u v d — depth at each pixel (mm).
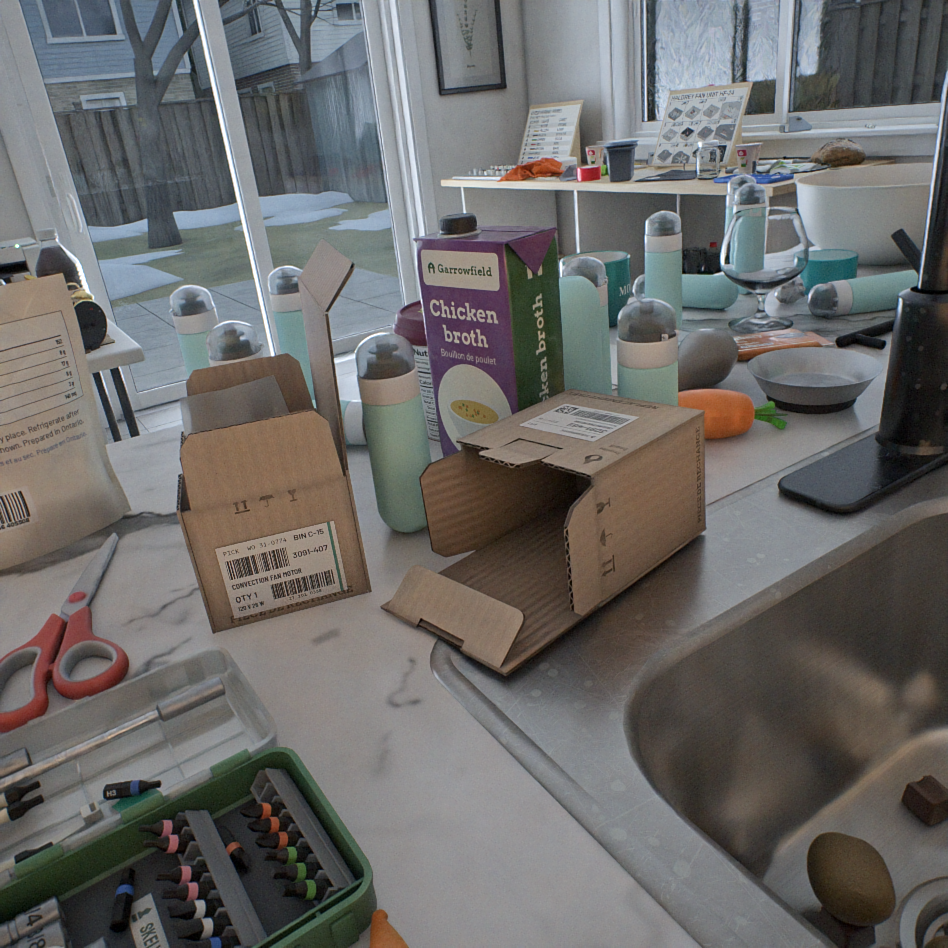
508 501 535
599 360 630
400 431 521
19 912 306
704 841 308
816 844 471
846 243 1124
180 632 482
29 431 564
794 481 556
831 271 1015
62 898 313
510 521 541
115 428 2509
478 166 4396
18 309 555
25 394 562
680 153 3392
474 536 520
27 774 366
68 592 540
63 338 578
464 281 546
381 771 362
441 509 502
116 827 322
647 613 446
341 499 470
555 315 564
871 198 1066
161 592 527
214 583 465
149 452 769
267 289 4035
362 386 515
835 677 515
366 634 460
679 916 282
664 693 416
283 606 485
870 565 502
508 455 450
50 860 309
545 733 370
